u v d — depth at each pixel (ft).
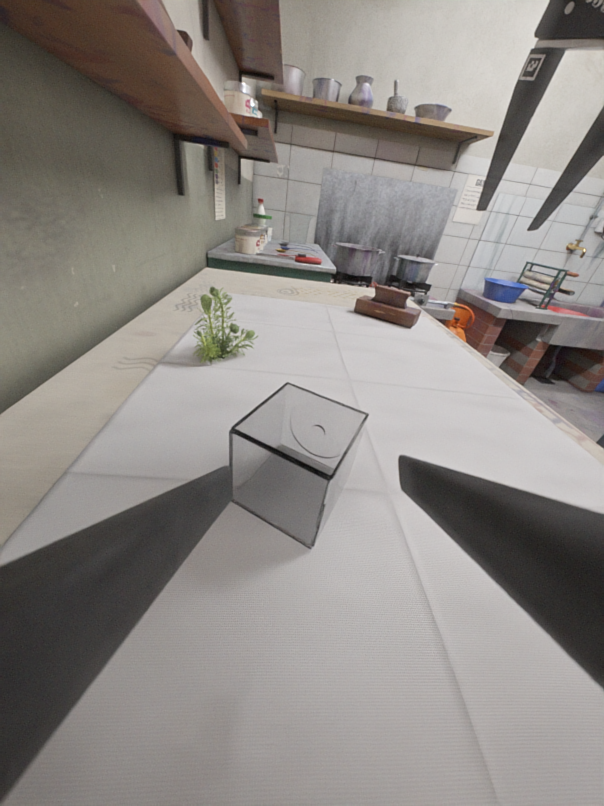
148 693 0.449
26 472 0.756
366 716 0.457
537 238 7.538
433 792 0.402
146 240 1.893
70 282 1.250
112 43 0.894
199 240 3.039
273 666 0.493
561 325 6.840
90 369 1.203
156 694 0.449
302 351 1.608
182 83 1.142
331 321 2.122
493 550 0.199
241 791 0.384
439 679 0.505
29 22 0.836
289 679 0.482
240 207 5.358
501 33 5.573
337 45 5.610
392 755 0.426
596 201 7.146
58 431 0.890
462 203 7.093
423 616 0.585
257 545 0.665
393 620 0.573
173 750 0.405
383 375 1.482
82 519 0.665
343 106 5.473
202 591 0.574
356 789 0.397
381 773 0.411
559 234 7.498
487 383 1.556
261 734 0.428
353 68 5.787
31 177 1.016
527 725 0.470
